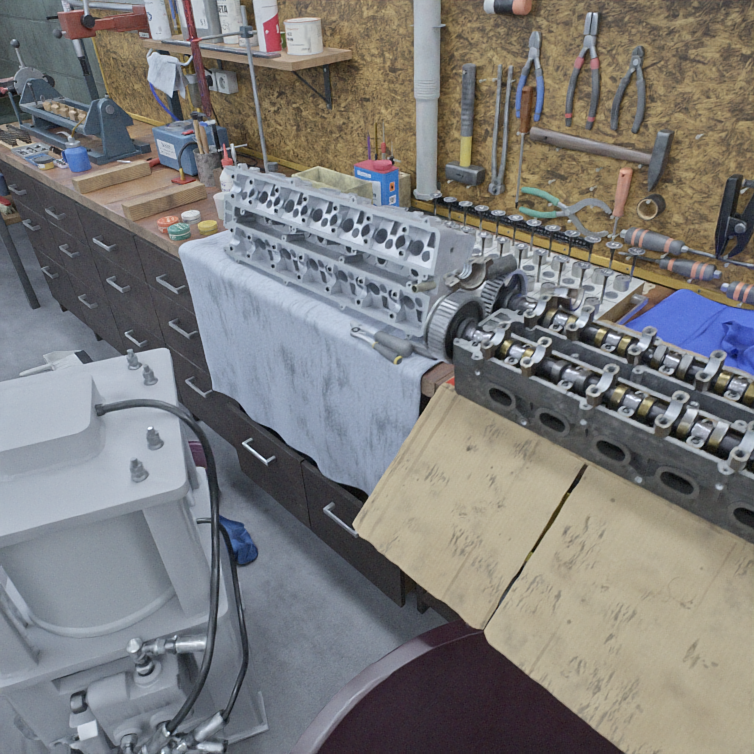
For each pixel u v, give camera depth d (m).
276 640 1.667
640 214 1.303
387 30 1.605
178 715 1.090
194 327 1.929
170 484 0.979
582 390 0.874
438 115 1.609
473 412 1.045
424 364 1.146
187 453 1.392
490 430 1.019
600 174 1.362
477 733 1.215
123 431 1.091
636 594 0.821
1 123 3.025
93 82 2.860
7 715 1.533
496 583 0.922
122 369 1.250
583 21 1.244
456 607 0.937
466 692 1.126
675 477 0.860
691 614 0.785
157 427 1.095
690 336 1.188
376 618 1.708
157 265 1.920
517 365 0.941
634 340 0.948
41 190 2.457
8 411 1.056
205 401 2.168
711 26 1.091
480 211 1.486
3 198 3.074
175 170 2.210
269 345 1.509
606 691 0.789
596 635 0.821
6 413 1.051
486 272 0.983
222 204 1.767
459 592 0.943
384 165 1.566
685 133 1.200
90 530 1.025
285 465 1.763
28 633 1.112
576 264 1.324
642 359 0.935
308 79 1.906
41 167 2.281
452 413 1.064
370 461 1.398
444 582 0.960
